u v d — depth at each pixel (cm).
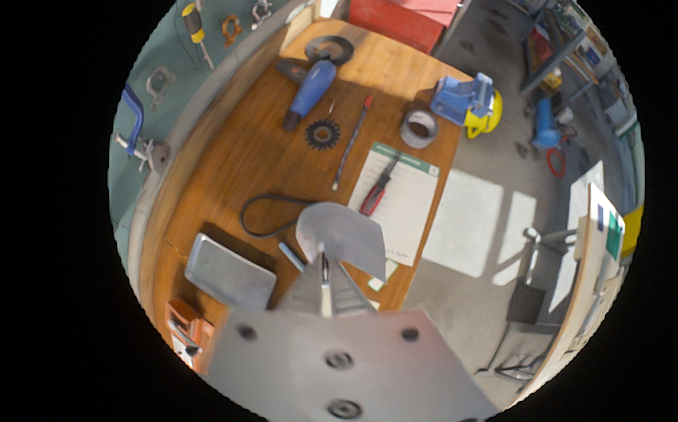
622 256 182.1
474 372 130.3
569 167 211.8
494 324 146.0
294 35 75.8
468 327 142.5
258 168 61.3
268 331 6.4
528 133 209.1
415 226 64.9
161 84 30.1
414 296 143.9
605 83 305.3
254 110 66.0
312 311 10.8
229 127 62.9
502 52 246.1
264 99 67.7
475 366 132.4
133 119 24.9
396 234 63.2
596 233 98.8
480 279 155.3
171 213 50.8
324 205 30.5
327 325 7.4
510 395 120.2
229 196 57.3
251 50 60.5
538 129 188.9
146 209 40.2
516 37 273.5
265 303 50.3
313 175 63.8
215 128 60.0
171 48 27.2
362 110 72.8
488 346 139.4
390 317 8.1
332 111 70.8
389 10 96.9
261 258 54.6
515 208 179.0
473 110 75.4
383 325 7.6
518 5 315.2
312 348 6.0
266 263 54.5
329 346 6.2
